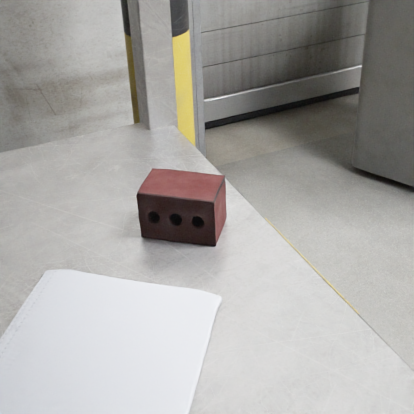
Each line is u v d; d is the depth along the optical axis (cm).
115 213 68.9
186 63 94.1
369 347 51.8
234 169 135.9
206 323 53.7
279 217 120.6
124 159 78.6
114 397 47.2
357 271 106.9
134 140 82.6
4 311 56.7
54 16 108.9
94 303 55.2
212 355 51.6
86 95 117.8
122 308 54.9
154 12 77.5
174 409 46.6
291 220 119.7
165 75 82.0
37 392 47.4
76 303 55.2
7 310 56.8
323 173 133.3
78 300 55.5
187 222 62.6
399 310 99.0
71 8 109.4
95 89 118.0
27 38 108.8
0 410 46.1
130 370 49.4
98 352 50.8
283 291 57.6
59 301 55.3
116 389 47.8
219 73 145.8
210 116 149.4
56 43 111.2
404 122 120.2
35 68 111.8
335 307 55.7
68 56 113.1
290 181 131.1
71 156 79.6
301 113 157.0
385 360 50.6
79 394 47.4
